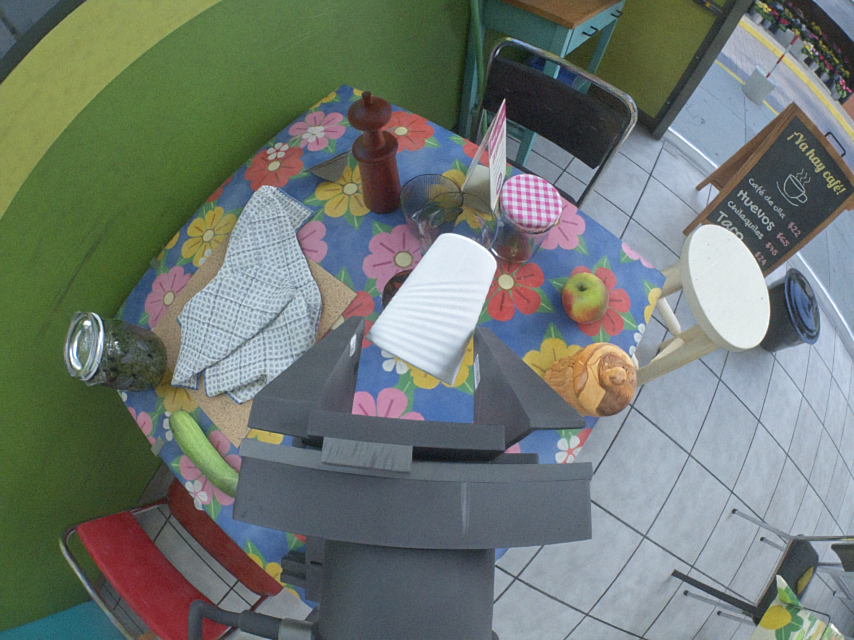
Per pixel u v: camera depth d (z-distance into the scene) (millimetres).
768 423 1135
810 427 1105
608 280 521
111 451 741
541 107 701
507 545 74
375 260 527
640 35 1170
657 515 1056
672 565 981
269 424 86
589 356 366
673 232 1416
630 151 1560
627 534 1042
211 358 458
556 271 524
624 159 1538
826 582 730
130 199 477
